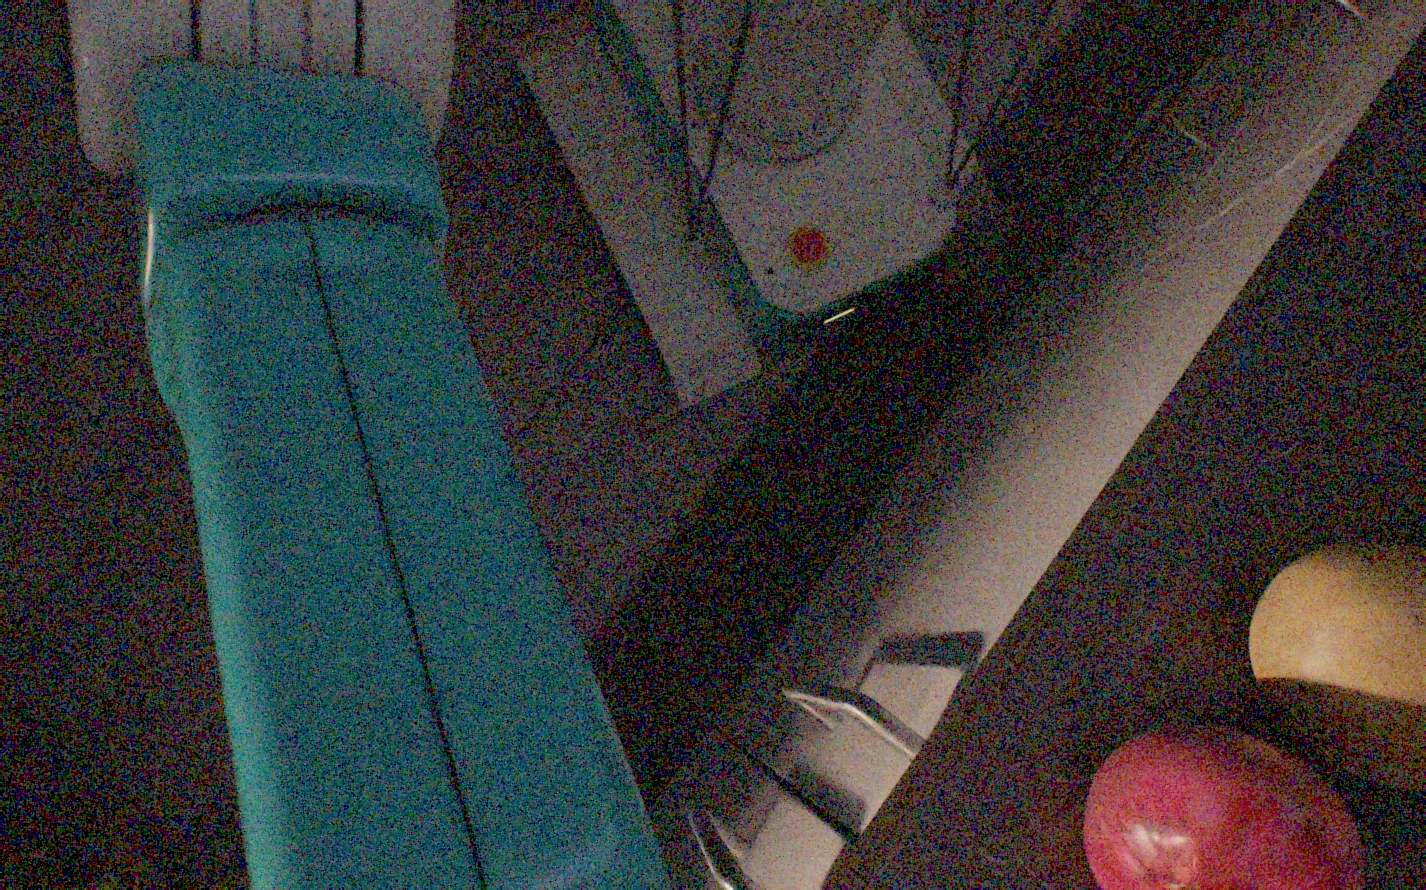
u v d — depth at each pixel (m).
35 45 1.326
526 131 1.353
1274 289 0.392
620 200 1.205
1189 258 0.663
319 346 0.207
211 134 0.226
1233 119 0.857
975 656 0.497
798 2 0.838
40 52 1.325
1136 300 0.715
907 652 0.613
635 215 1.204
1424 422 0.383
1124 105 1.417
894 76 1.254
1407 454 0.381
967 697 0.383
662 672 1.256
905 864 0.346
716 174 1.103
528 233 1.331
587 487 1.285
